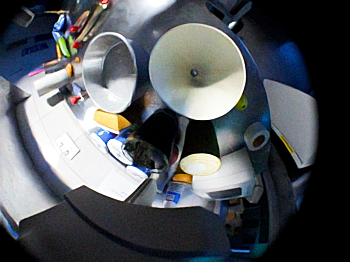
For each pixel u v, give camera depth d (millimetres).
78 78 292
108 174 401
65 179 249
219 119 146
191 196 623
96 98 214
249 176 74
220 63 57
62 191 206
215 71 72
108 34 77
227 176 130
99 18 86
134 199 50
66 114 390
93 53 134
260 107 66
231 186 107
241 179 89
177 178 321
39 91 196
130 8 62
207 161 104
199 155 105
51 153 254
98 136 288
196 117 94
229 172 133
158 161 132
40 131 240
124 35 120
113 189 370
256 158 109
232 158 151
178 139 241
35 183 95
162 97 101
